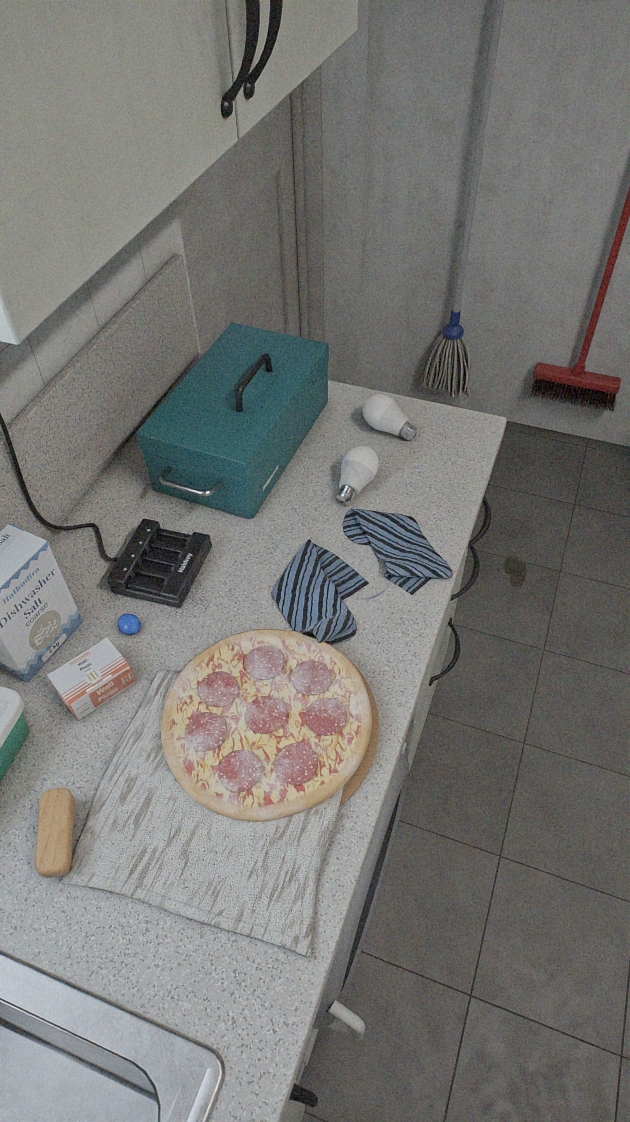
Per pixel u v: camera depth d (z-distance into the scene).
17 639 0.927
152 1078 0.696
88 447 1.177
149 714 0.933
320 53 0.860
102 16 0.505
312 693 0.930
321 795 0.845
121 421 1.249
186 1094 0.687
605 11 1.757
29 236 0.494
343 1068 1.454
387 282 2.472
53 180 0.502
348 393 1.360
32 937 0.778
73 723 0.938
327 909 0.790
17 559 0.891
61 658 1.001
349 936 1.045
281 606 1.045
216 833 0.837
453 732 1.911
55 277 0.529
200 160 0.672
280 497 1.190
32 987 0.746
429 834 1.744
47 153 0.490
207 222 1.815
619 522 2.370
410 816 1.773
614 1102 1.411
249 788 0.852
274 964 0.757
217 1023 0.725
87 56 0.502
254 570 1.094
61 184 0.510
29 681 0.979
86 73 0.505
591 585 2.209
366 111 2.074
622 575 2.231
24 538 0.913
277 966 0.756
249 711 0.916
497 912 1.631
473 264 2.322
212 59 0.648
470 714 1.943
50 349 1.055
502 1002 1.521
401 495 1.187
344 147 2.160
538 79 1.904
